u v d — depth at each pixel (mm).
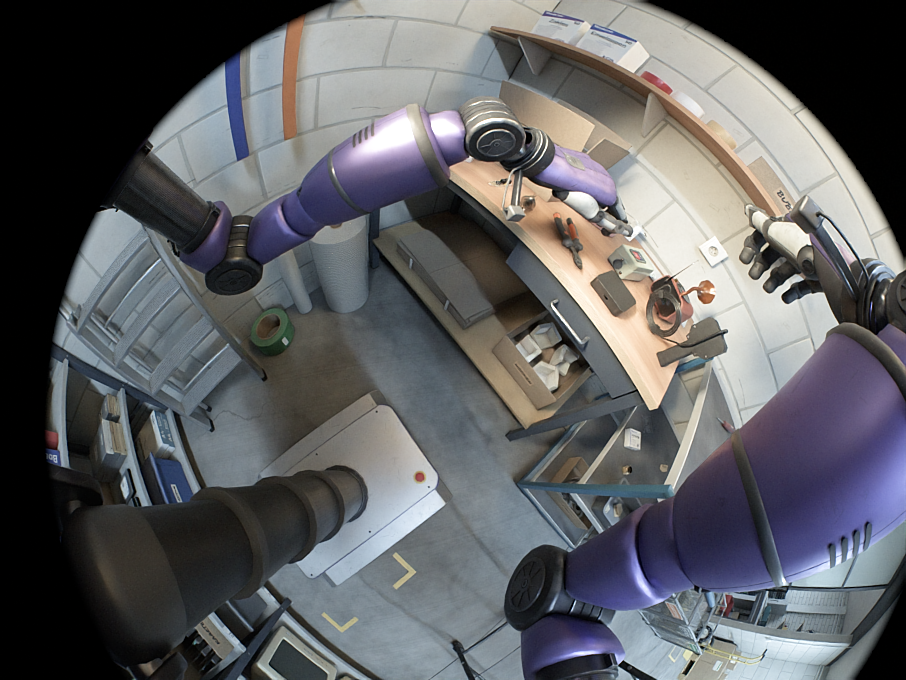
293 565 826
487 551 1179
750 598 1768
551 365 1103
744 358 648
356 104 290
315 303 1071
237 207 342
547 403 1052
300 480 365
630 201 623
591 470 836
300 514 291
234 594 120
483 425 1294
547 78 327
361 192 203
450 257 1044
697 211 464
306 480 392
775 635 790
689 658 1756
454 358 1304
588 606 217
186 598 50
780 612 1210
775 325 465
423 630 977
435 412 1218
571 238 529
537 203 521
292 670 437
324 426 869
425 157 176
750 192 234
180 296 367
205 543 95
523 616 225
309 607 801
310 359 1029
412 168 189
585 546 232
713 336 394
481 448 1269
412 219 1122
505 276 1134
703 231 501
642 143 401
